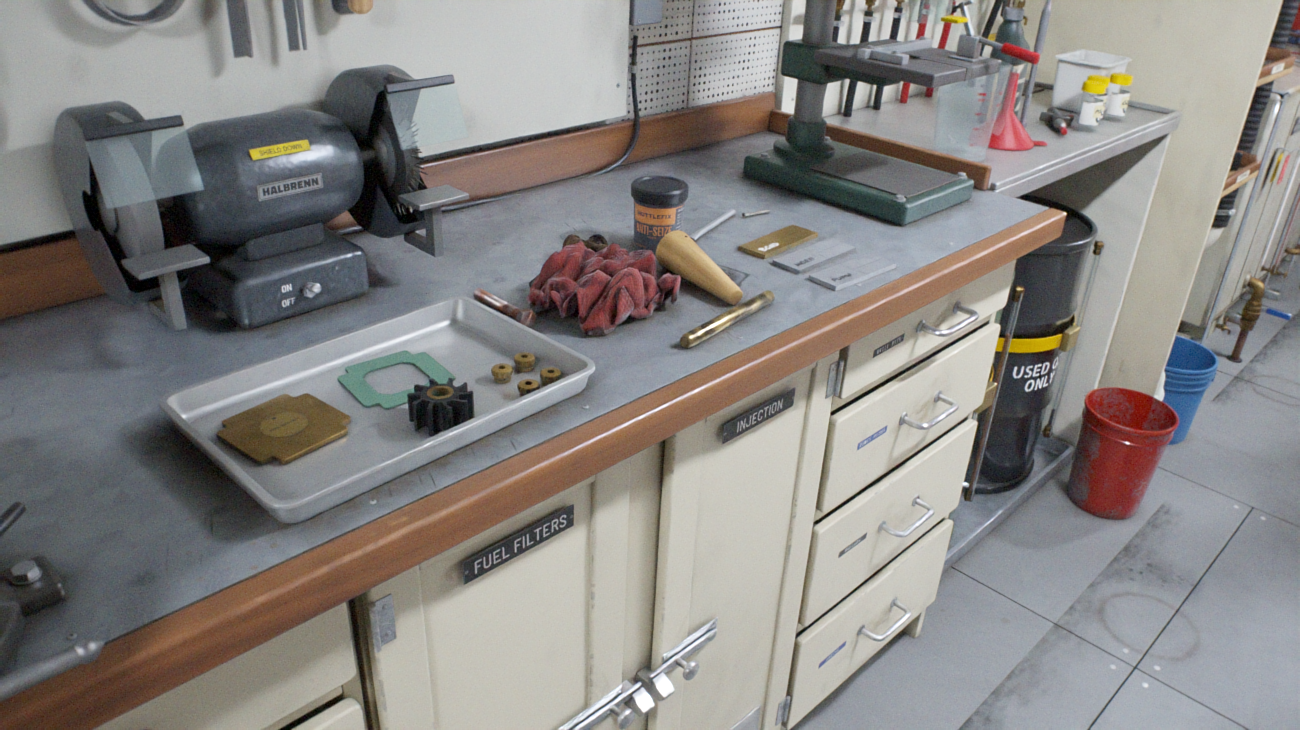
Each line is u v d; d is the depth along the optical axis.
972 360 1.531
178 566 0.672
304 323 1.013
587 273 1.076
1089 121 1.892
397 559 0.724
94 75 0.953
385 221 1.095
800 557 1.344
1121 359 2.410
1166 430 2.144
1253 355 3.095
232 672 0.717
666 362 0.972
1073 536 2.213
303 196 0.988
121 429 0.821
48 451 0.787
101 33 0.944
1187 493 2.385
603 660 1.079
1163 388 2.499
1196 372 2.461
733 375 0.960
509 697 0.988
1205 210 2.163
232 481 0.763
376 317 1.033
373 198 1.098
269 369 0.883
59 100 0.939
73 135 0.869
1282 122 2.564
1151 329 2.333
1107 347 2.344
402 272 1.141
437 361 0.946
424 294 1.090
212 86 1.040
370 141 1.091
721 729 1.383
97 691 0.583
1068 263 2.073
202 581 0.660
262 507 0.736
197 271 1.031
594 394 0.909
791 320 1.071
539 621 0.977
